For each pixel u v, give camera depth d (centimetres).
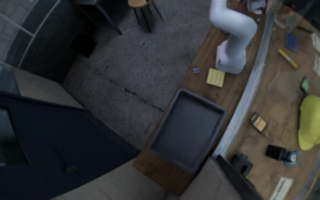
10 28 86.8
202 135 56.6
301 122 42.3
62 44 174.3
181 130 59.1
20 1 79.4
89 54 199.7
